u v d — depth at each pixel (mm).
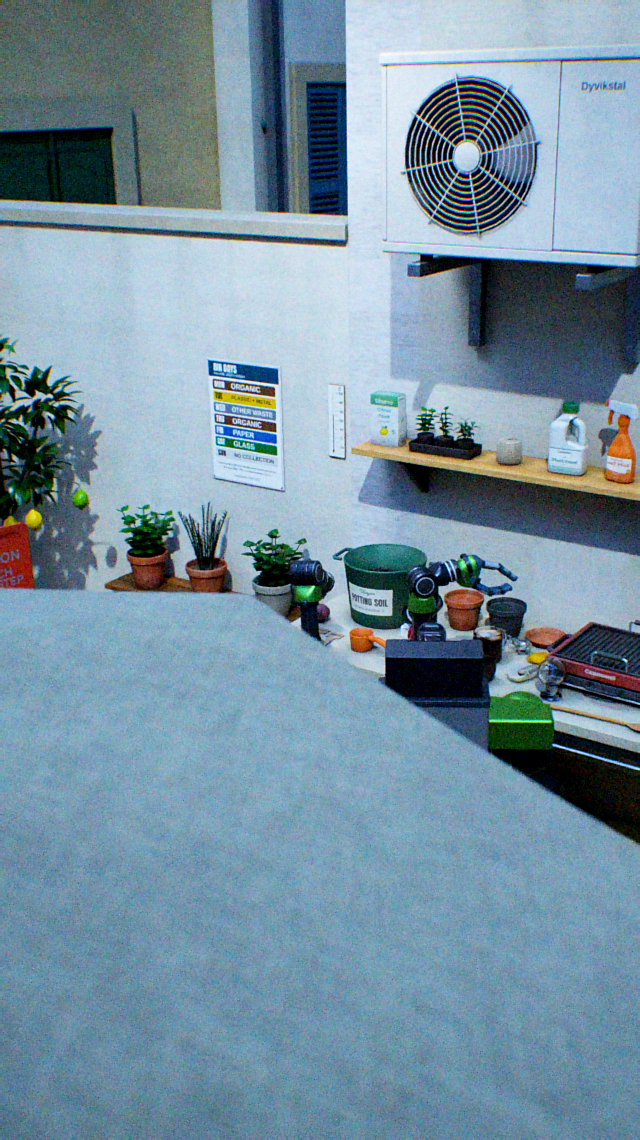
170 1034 465
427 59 3096
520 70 2979
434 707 2740
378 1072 467
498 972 565
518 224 3108
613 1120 466
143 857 606
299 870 627
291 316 4021
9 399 4901
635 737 3187
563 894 666
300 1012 498
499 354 3652
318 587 3412
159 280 4279
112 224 4289
